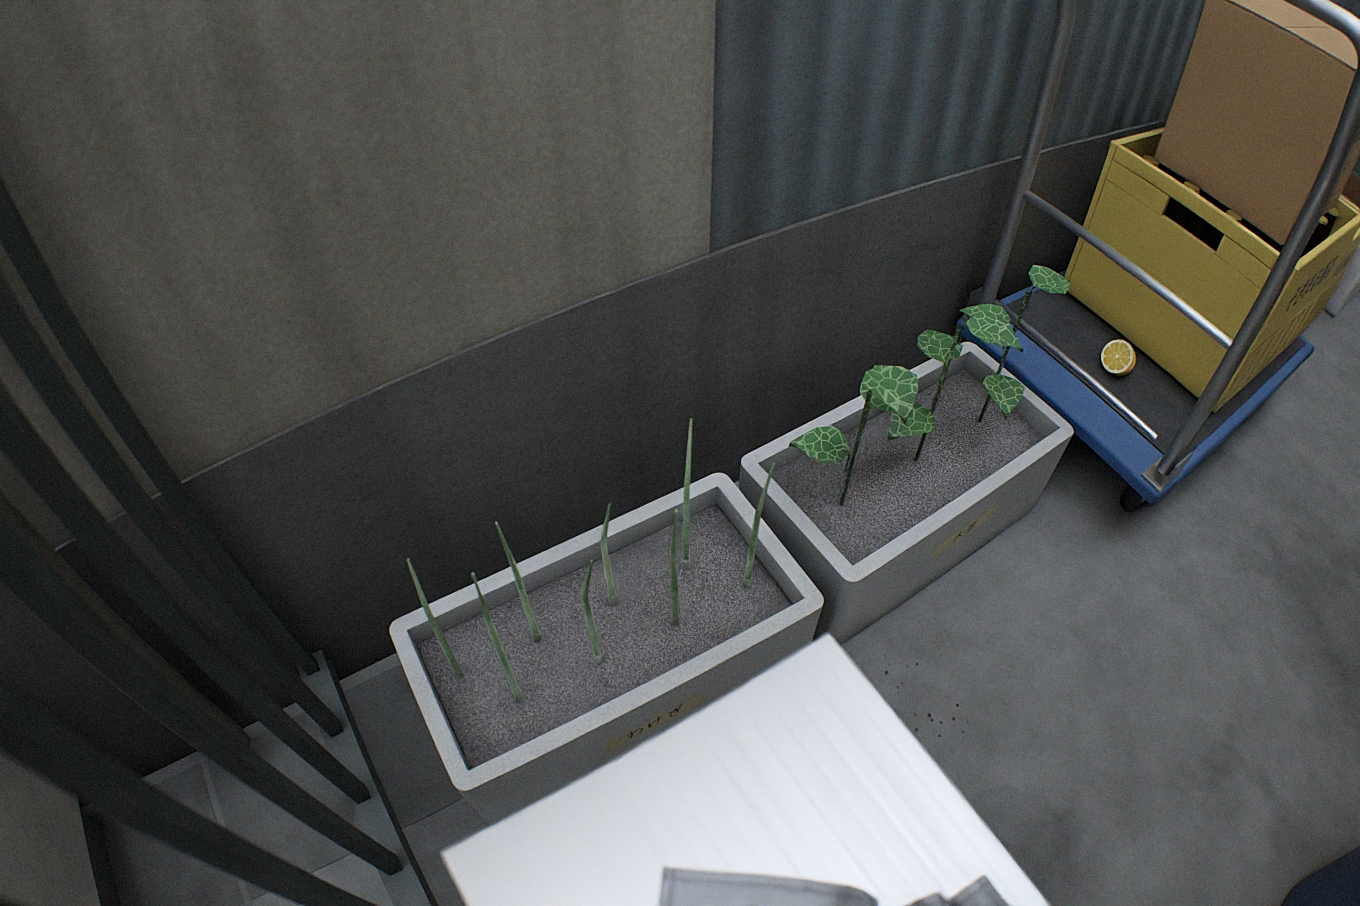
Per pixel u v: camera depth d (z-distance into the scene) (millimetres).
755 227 878
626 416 981
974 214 1086
